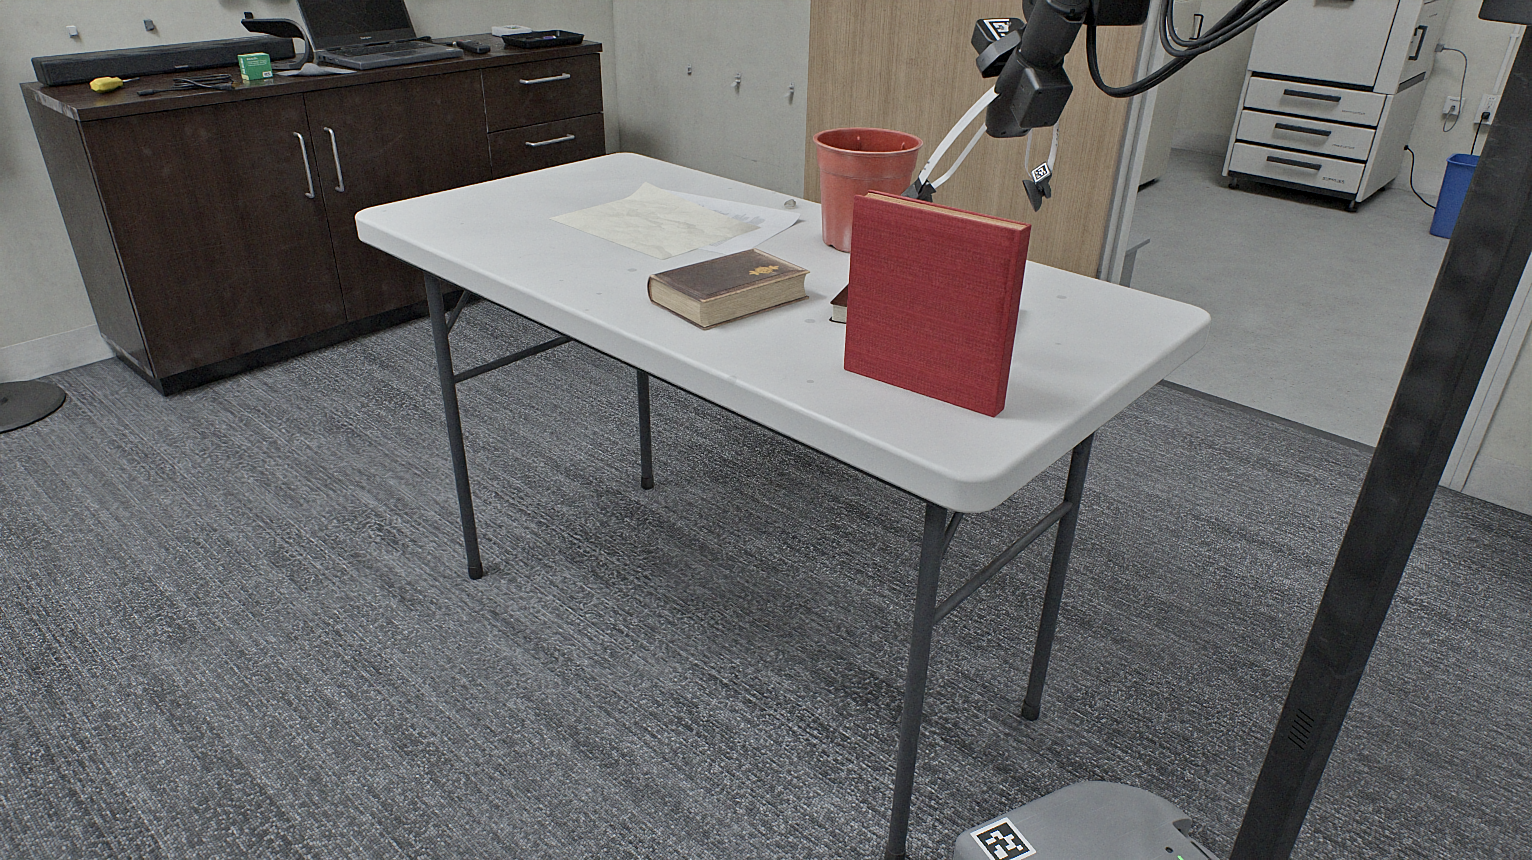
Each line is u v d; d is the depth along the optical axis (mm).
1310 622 1928
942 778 1578
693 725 1665
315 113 2633
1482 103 4342
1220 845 1478
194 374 2676
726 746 1626
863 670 1787
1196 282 3542
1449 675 1806
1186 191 4573
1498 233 664
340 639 1831
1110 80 2497
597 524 2168
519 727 1653
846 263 1494
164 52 2581
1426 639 1891
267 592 1945
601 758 1599
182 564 2016
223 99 2447
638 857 1441
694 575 2018
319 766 1574
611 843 1461
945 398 1105
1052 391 1136
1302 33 4175
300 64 2667
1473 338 696
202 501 2215
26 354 2690
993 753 1625
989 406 1075
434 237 1561
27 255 2620
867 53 2784
